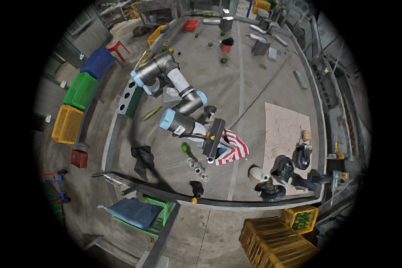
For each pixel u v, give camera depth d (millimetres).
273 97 735
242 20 1074
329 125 971
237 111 701
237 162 623
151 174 603
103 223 1006
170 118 269
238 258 918
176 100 714
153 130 669
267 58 853
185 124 294
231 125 678
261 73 793
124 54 1842
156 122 682
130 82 649
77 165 1141
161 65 319
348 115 893
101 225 989
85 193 1114
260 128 674
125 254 872
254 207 491
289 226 790
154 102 718
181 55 835
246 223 1035
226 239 1030
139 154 610
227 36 929
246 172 608
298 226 841
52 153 1243
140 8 1353
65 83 855
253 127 676
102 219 1025
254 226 921
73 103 918
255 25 1061
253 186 586
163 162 623
